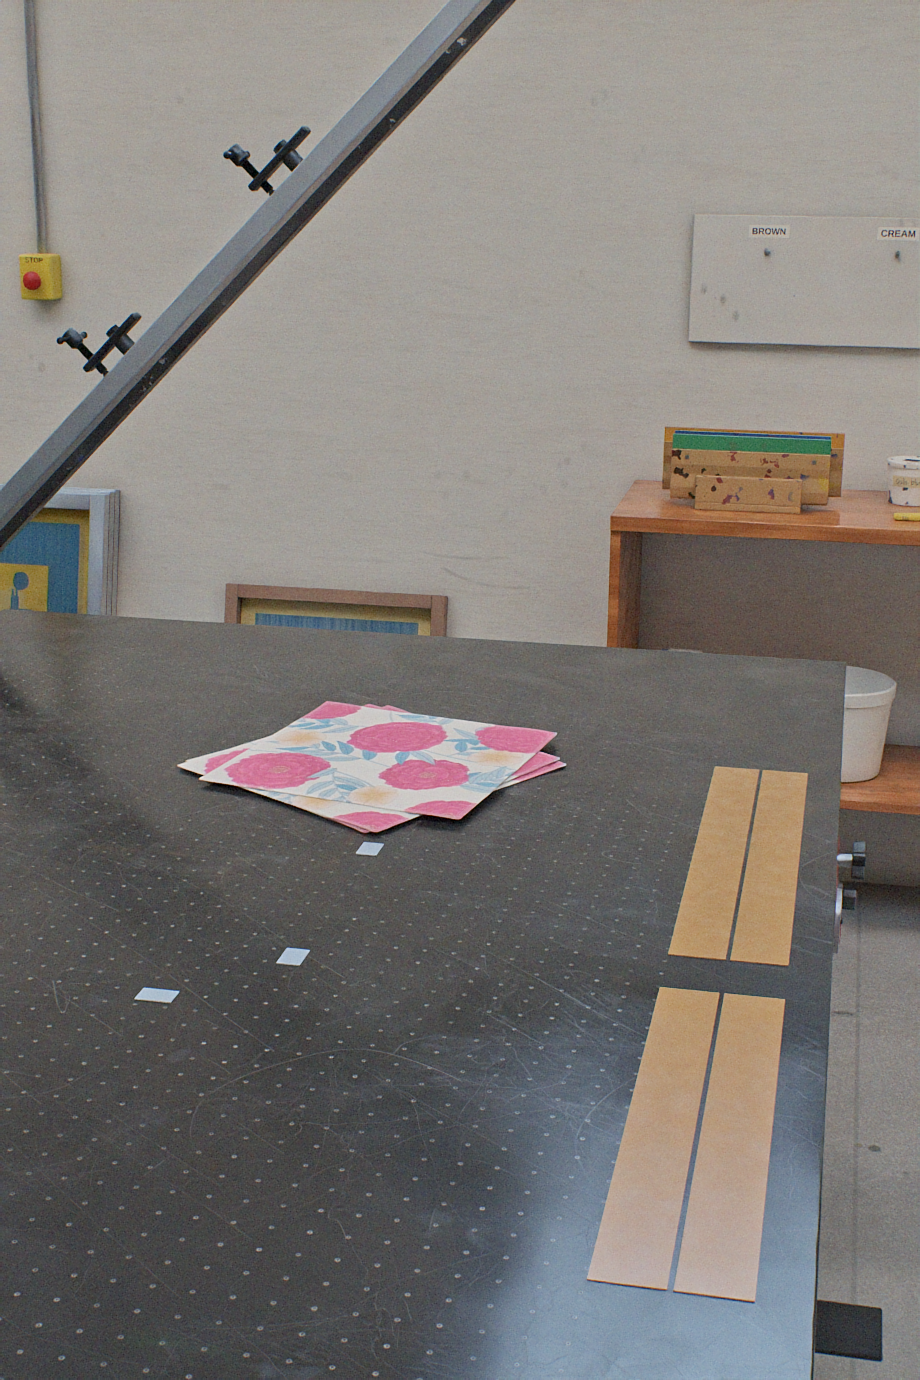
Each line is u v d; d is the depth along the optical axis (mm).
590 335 3803
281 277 3903
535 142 3718
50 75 3885
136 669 2375
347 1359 1034
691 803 1911
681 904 1654
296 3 3739
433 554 4005
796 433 3593
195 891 1675
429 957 1544
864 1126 3012
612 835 1820
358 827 1829
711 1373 1025
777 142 3623
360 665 2402
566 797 1925
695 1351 1043
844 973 3567
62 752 2051
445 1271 1115
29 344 4062
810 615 3871
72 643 2494
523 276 3798
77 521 4110
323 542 4049
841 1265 2637
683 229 3706
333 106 3781
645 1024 1430
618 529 3496
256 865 1737
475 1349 1043
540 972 1518
